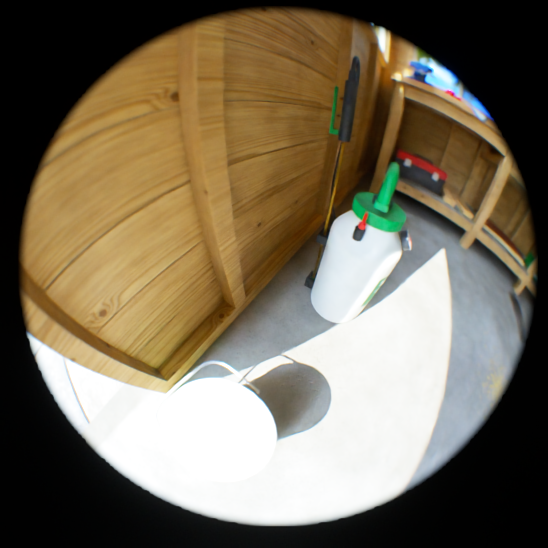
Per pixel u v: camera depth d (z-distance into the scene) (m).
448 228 1.016
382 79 0.751
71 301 0.135
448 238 0.914
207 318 0.465
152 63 0.083
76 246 0.128
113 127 0.105
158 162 0.185
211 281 0.417
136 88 0.094
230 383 0.257
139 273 0.236
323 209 0.799
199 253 0.342
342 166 0.887
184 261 0.316
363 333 0.497
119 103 0.091
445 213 0.871
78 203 0.113
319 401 0.369
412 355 0.435
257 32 0.131
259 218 0.470
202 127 0.171
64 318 0.115
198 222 0.304
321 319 0.529
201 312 0.433
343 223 0.360
